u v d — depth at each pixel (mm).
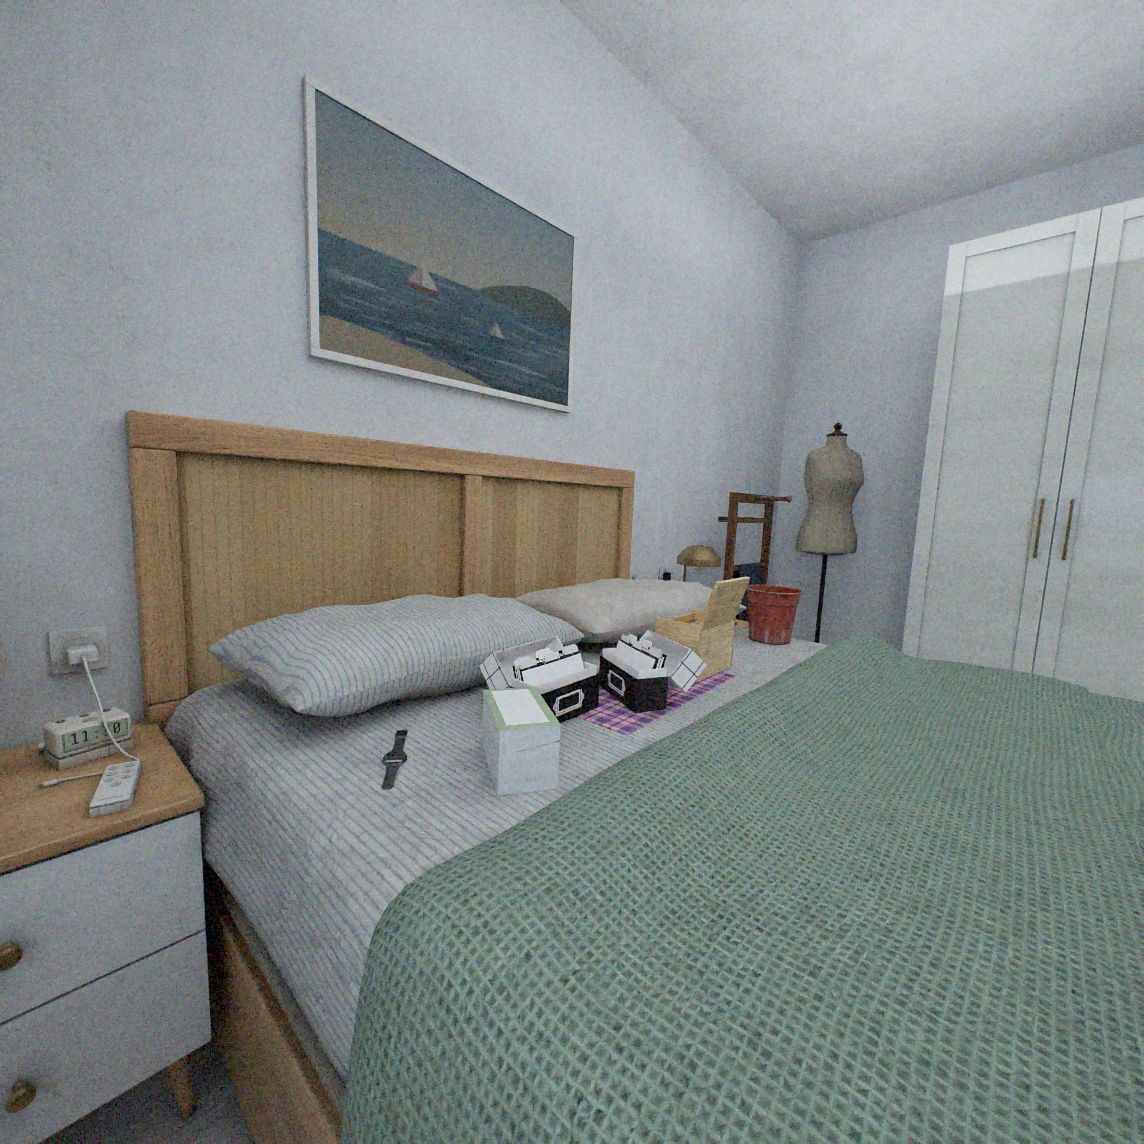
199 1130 902
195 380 1118
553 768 730
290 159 1198
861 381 2996
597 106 1859
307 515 1272
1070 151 2287
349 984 527
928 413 2791
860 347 2988
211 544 1137
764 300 2922
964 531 2244
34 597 979
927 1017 403
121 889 779
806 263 3155
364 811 662
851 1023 397
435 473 1511
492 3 1520
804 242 3136
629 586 1730
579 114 1803
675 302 2324
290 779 739
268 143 1164
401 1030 427
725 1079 349
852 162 2411
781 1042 380
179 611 1092
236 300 1154
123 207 1007
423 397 1502
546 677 961
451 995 415
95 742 930
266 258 1186
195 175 1080
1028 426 2084
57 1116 755
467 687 1090
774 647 1556
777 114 2137
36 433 957
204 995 876
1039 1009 410
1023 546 2117
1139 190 2238
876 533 2993
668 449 2412
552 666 977
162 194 1046
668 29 1777
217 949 960
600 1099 341
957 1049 379
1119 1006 415
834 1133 322
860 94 2020
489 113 1553
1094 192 2328
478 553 1628
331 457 1278
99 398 1013
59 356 968
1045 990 427
